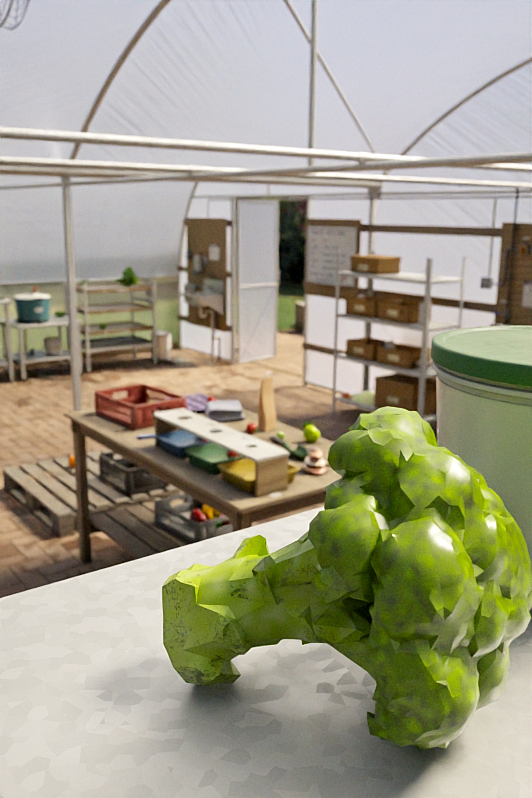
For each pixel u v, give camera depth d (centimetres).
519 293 590.3
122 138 239.9
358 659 34.0
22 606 46.4
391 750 34.3
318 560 31.5
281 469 282.6
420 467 32.2
